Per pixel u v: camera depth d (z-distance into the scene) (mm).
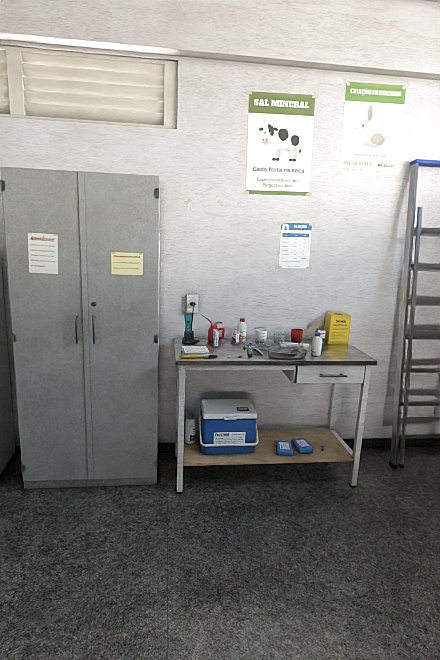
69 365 2419
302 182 2751
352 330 3031
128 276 2345
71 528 2257
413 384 3191
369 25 2494
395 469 2968
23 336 2351
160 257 2752
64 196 2212
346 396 3146
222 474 2820
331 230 2847
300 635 1705
